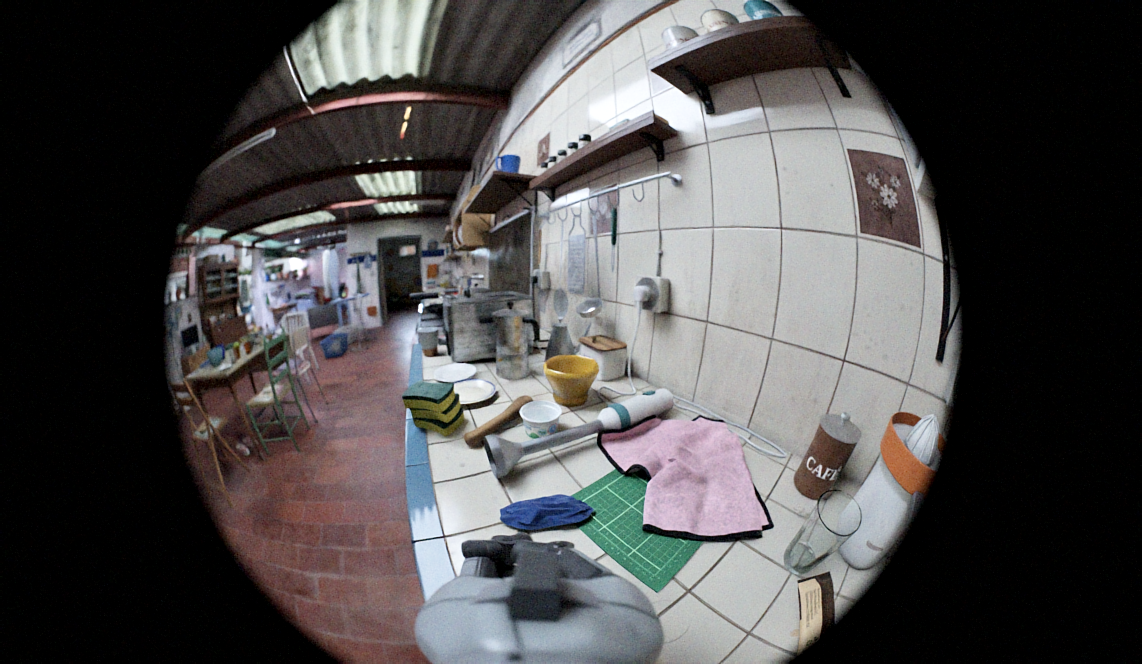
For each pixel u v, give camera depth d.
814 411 0.288
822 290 0.270
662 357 0.620
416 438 0.399
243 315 2.148
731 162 0.367
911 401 0.099
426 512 0.250
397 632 0.306
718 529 0.214
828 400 0.264
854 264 0.206
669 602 0.139
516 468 0.358
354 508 0.861
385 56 0.638
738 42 0.153
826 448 0.200
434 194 3.722
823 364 0.277
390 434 1.585
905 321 0.122
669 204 0.532
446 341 0.758
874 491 0.084
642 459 0.341
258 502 0.459
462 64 0.980
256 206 1.483
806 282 0.296
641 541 0.224
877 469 0.098
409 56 0.739
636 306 0.626
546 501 0.275
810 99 0.154
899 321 0.134
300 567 0.323
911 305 0.107
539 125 1.040
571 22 0.620
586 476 0.346
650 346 0.653
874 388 0.180
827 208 0.227
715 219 0.438
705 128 0.389
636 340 0.697
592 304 0.784
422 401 0.404
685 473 0.301
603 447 0.410
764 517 0.210
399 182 3.005
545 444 0.369
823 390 0.275
